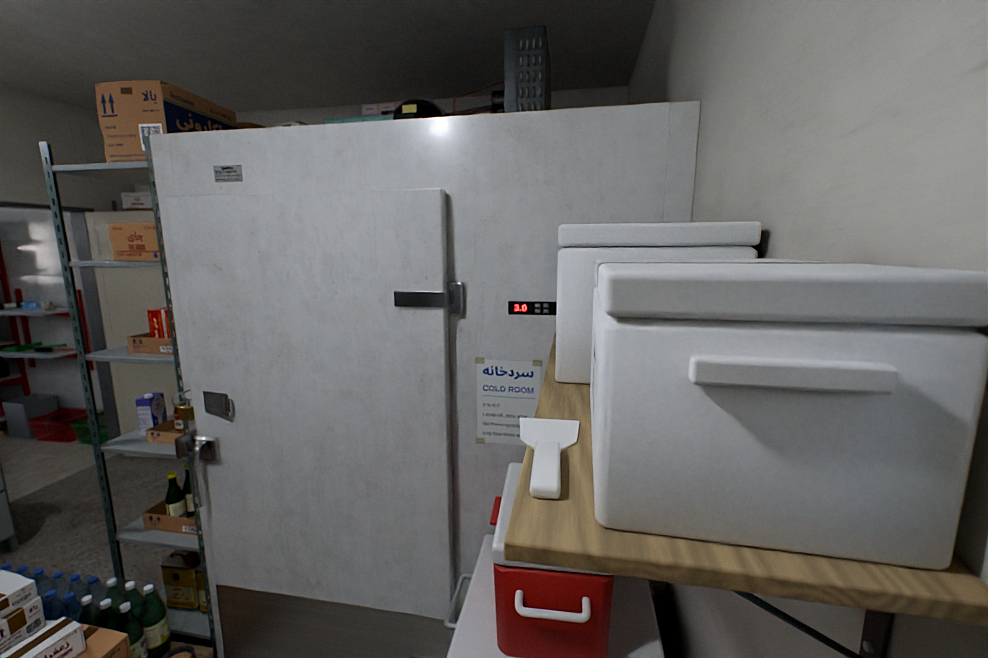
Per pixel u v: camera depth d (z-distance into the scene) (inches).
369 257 53.96
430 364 54.89
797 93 26.01
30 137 123.61
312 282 56.00
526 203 51.81
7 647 59.08
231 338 59.73
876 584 13.35
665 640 56.29
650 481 15.21
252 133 56.87
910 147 17.07
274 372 59.39
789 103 26.96
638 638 42.94
